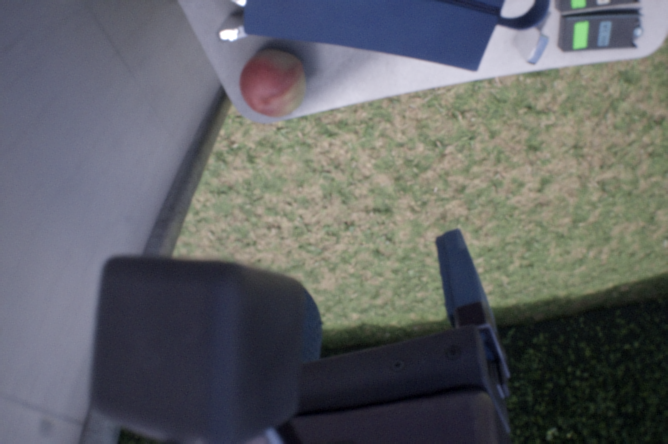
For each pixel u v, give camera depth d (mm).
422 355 114
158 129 592
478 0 262
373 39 294
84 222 422
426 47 296
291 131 1444
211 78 785
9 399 282
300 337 59
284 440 59
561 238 1845
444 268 145
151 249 512
